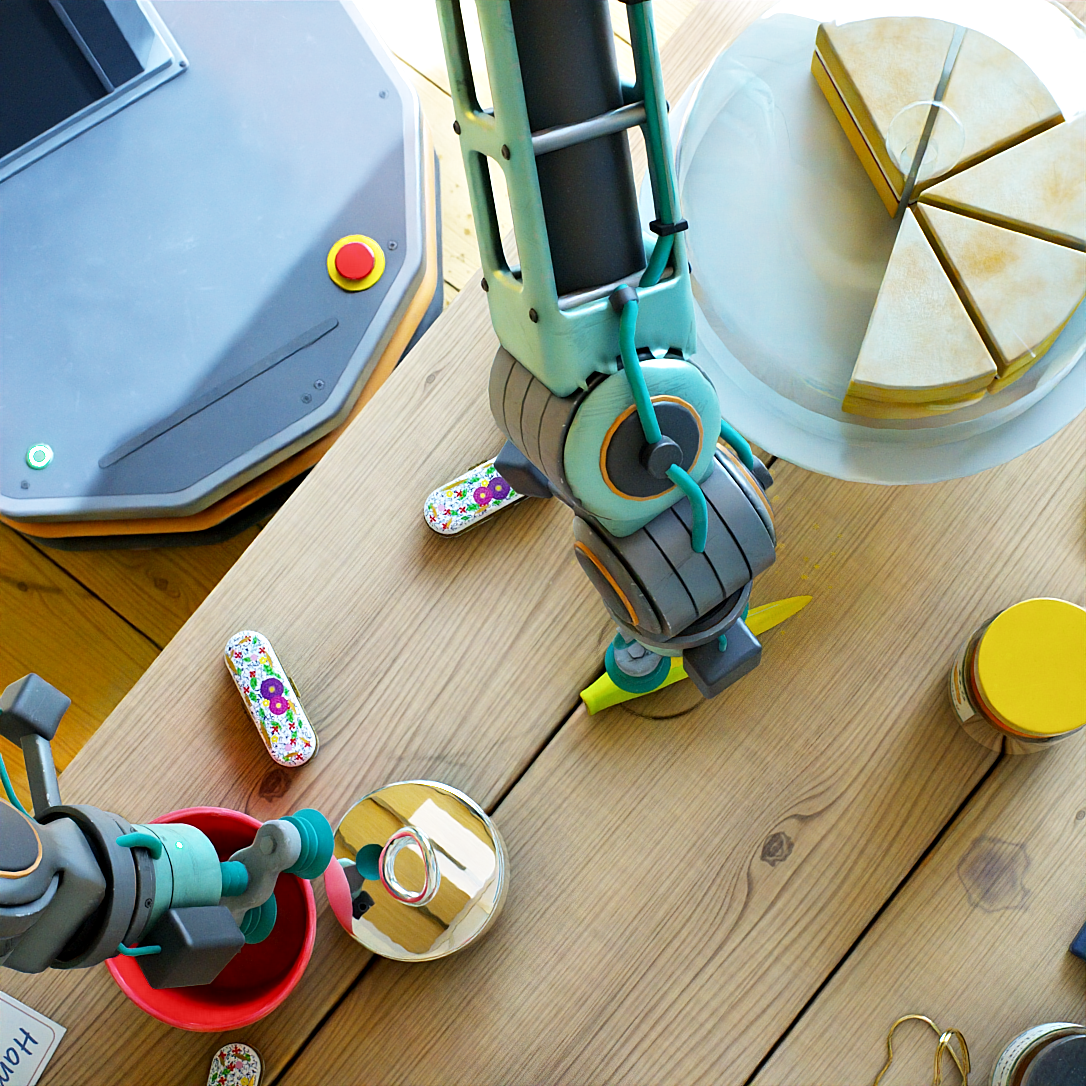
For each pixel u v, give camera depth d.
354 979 1.222
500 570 1.252
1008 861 1.212
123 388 1.948
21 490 1.938
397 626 1.250
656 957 1.213
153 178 1.978
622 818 1.226
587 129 0.867
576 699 1.239
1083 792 1.216
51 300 1.965
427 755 1.237
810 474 1.252
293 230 1.964
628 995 1.211
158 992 1.153
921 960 1.206
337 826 1.171
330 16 1.995
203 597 2.175
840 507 1.248
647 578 0.957
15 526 2.020
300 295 1.954
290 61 1.990
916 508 1.246
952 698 1.209
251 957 1.216
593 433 0.900
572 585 1.249
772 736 1.229
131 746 1.247
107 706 2.163
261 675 1.230
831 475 1.166
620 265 0.896
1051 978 1.201
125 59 1.936
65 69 1.891
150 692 1.251
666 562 0.958
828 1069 1.199
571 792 1.230
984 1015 1.199
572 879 1.222
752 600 1.242
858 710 1.229
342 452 1.268
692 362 0.915
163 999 1.148
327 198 1.967
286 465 2.012
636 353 0.891
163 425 1.940
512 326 0.914
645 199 1.195
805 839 1.219
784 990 1.207
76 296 1.964
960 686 1.173
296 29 1.994
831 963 1.208
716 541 0.962
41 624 2.179
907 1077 1.196
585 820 1.227
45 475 1.939
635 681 1.158
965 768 1.221
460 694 1.242
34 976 1.229
